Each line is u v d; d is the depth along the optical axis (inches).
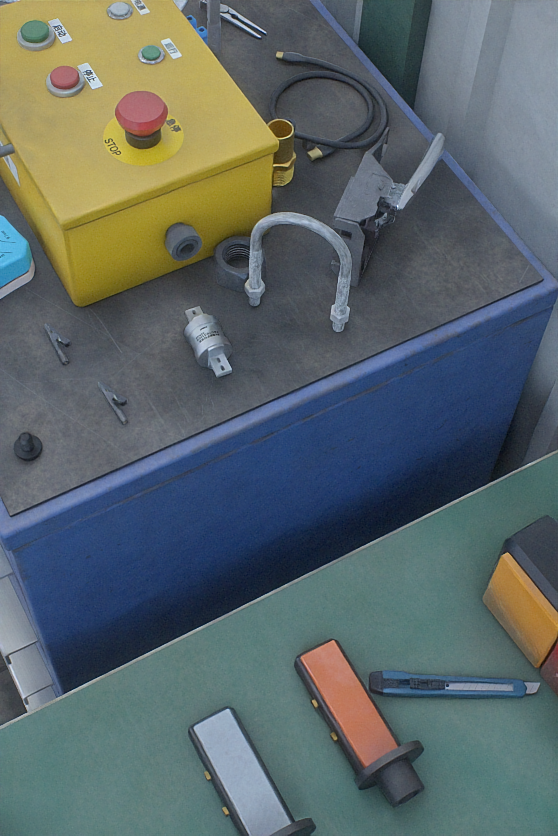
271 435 37.11
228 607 46.47
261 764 35.69
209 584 43.75
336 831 35.27
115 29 38.73
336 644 37.54
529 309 39.35
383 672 37.63
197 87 37.43
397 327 37.97
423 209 40.71
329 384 36.84
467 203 40.93
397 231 40.14
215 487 37.89
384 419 40.31
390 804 35.75
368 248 38.54
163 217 36.44
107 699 37.17
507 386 43.42
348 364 37.13
